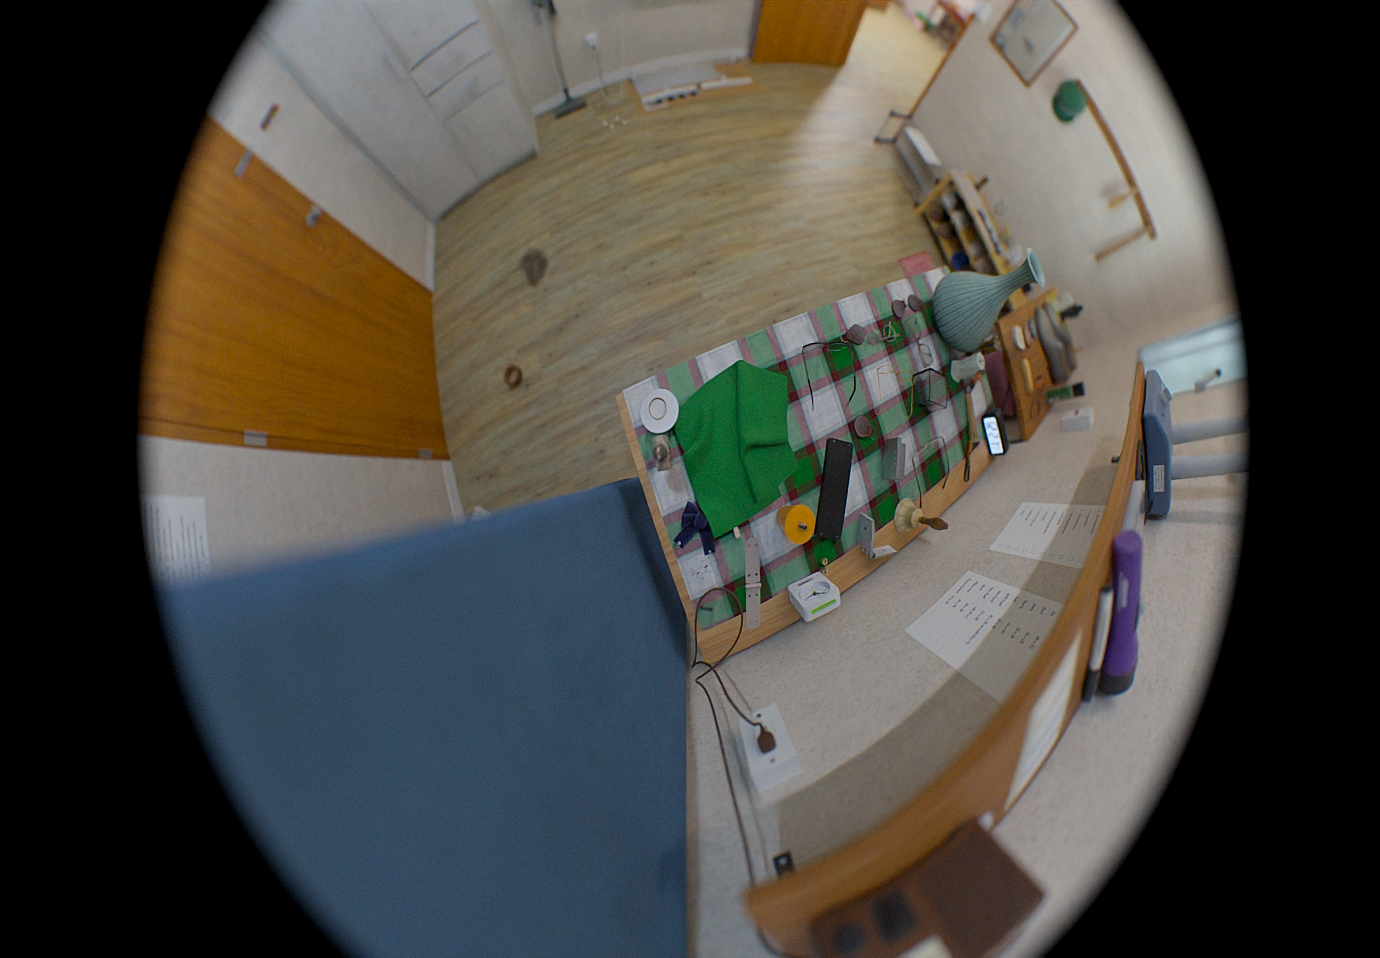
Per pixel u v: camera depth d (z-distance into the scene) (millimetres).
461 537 166
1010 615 287
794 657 565
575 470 1387
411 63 503
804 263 1503
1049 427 599
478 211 1478
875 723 314
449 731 89
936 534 653
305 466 454
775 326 697
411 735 67
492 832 73
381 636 77
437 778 66
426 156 994
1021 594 297
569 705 204
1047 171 608
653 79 1581
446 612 127
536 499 1369
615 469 1394
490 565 187
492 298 1436
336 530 545
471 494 1356
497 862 62
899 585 581
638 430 670
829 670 476
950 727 224
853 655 477
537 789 122
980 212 1091
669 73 1580
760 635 645
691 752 422
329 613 54
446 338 1411
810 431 682
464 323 1420
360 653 62
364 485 732
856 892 73
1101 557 97
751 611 646
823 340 699
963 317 586
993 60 529
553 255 1463
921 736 245
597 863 119
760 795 293
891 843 78
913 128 1414
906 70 1808
